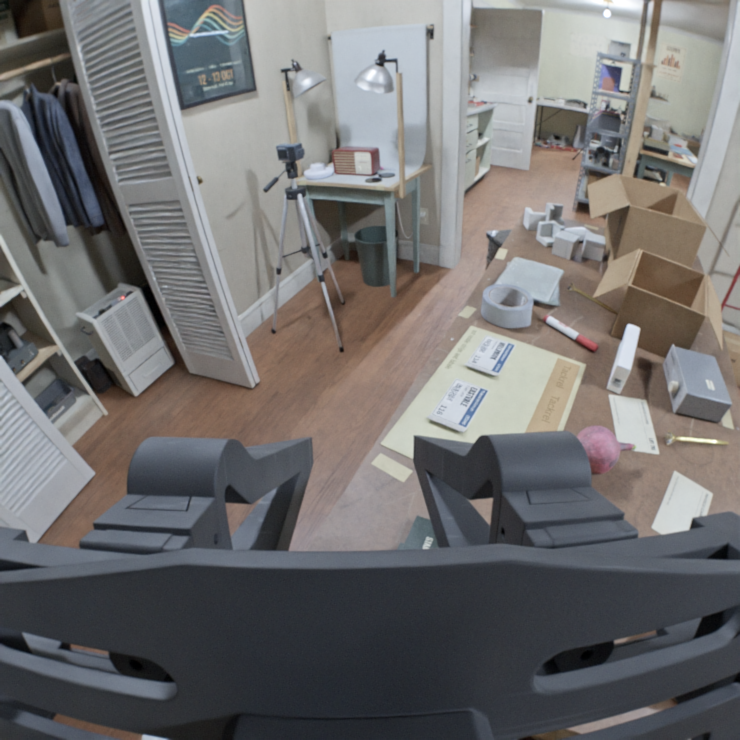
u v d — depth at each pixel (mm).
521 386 716
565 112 5932
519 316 816
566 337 815
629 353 683
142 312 1844
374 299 2508
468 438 641
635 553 53
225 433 1805
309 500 1560
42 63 997
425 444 131
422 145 2180
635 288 717
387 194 2020
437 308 2416
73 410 1728
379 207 2673
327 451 1719
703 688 52
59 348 1555
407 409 688
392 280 2425
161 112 1024
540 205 3701
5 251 1170
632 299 735
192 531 59
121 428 1850
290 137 2013
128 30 827
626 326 780
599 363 757
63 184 1337
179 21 1119
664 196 1030
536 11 3162
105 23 871
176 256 1507
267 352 2193
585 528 60
